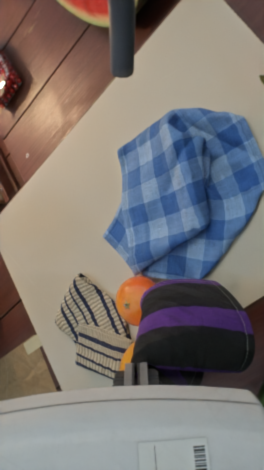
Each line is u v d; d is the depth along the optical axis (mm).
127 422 75
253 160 416
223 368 317
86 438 73
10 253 648
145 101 499
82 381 558
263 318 417
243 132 421
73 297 546
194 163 424
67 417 77
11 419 78
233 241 433
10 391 650
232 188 432
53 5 681
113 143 528
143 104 501
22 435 75
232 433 73
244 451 72
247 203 418
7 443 74
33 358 619
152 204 477
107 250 533
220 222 434
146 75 498
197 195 426
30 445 73
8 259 651
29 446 73
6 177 783
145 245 475
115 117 526
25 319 630
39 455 72
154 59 491
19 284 635
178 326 313
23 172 724
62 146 581
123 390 85
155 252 465
